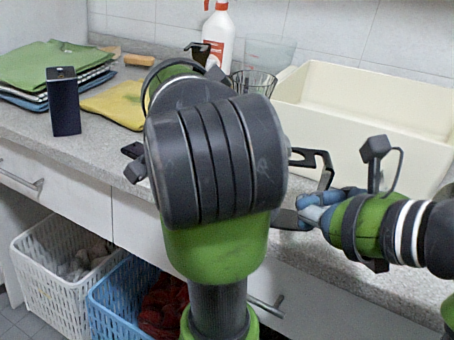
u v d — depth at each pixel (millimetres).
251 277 701
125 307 1495
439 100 745
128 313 1537
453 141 652
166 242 286
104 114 924
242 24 1066
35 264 1354
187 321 397
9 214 1435
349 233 364
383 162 628
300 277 633
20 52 1129
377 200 367
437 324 499
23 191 1070
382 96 805
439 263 306
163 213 234
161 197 226
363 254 377
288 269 640
